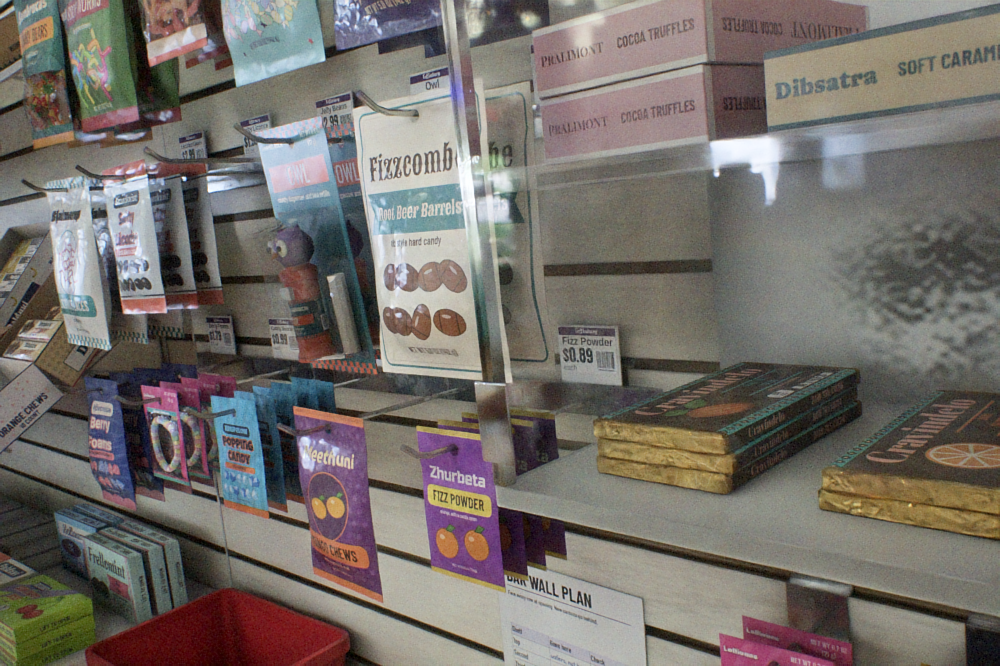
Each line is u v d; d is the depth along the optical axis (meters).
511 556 0.632
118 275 0.923
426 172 0.586
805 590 0.639
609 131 0.445
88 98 0.902
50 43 0.942
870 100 0.354
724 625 0.696
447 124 0.573
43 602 1.154
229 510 1.225
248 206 1.060
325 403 0.878
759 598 0.670
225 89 1.074
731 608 0.688
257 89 1.005
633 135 0.434
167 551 1.221
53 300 1.229
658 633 0.759
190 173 0.933
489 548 0.612
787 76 0.375
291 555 1.131
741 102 0.419
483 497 0.609
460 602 0.915
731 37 0.408
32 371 1.062
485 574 0.620
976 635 0.562
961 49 0.329
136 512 1.446
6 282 1.438
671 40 0.408
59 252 1.026
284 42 0.666
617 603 0.766
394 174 0.610
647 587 0.742
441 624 0.943
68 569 1.425
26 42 0.985
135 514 1.482
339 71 0.901
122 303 0.946
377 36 0.601
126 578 1.194
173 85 0.877
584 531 0.797
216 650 1.192
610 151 0.446
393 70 0.846
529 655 0.854
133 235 0.889
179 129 1.140
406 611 0.982
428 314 0.590
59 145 1.405
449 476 0.631
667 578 0.726
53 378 1.100
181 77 1.114
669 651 0.738
